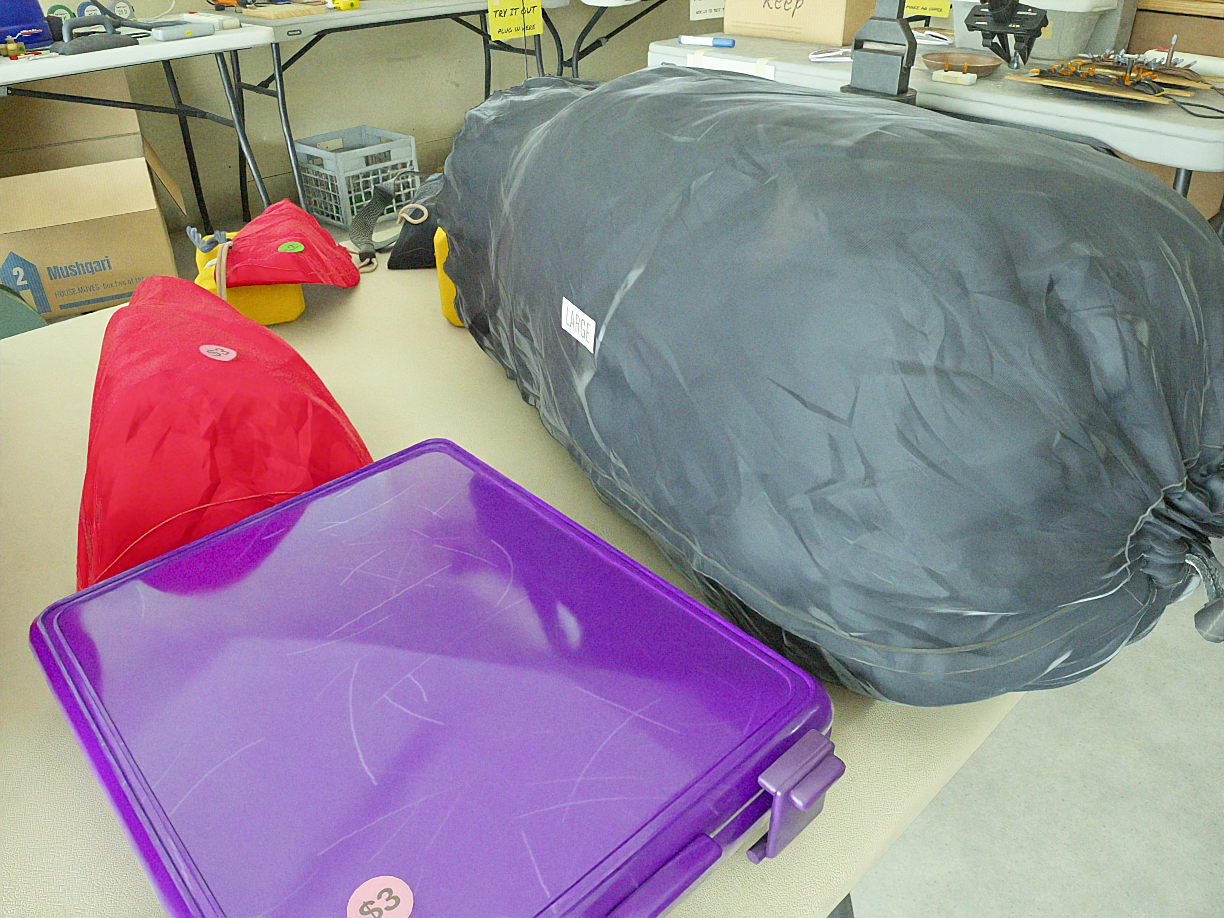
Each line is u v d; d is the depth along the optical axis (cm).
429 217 79.8
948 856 110.9
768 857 30.1
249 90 298.2
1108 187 30.2
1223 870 107.4
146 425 41.1
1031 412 27.8
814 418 30.9
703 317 34.3
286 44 327.8
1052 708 130.7
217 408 43.5
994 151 31.3
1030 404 27.8
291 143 288.0
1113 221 29.1
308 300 75.4
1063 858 110.0
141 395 41.7
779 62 175.9
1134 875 107.5
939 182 30.0
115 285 265.3
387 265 80.6
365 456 51.4
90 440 42.4
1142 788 118.2
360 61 349.9
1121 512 29.6
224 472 43.5
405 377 63.0
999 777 120.7
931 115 35.8
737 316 32.9
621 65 440.8
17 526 48.8
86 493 40.3
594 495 50.5
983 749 124.8
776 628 35.5
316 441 47.6
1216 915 102.5
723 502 35.4
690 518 37.5
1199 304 29.3
